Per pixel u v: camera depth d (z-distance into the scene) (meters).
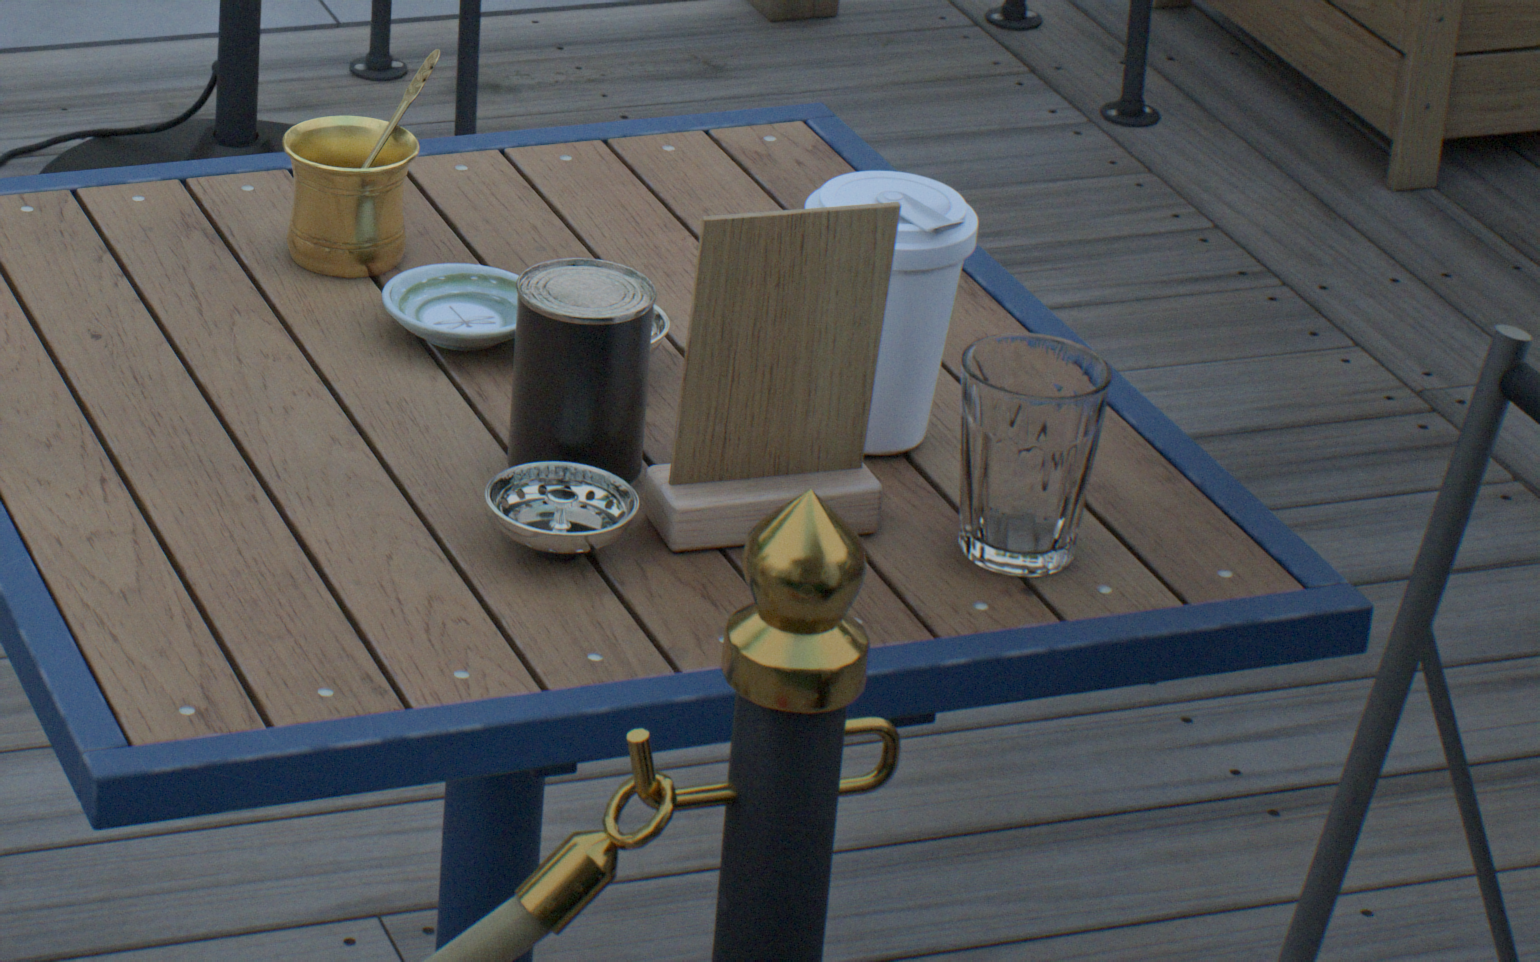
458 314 2.480
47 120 4.636
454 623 2.158
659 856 3.305
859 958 3.184
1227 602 2.205
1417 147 4.569
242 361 2.431
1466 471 2.733
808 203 2.328
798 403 2.236
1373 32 4.623
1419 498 3.916
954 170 4.596
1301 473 3.954
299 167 2.530
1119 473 2.339
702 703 2.100
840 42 4.937
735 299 2.194
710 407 2.223
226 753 2.031
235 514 2.258
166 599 2.170
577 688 2.099
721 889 1.831
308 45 4.871
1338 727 3.525
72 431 2.342
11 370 2.410
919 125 4.712
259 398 2.388
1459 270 4.398
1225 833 3.365
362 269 2.539
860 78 4.835
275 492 2.284
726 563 2.227
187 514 2.257
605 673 2.116
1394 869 3.325
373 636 2.142
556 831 3.333
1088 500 2.309
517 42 4.902
